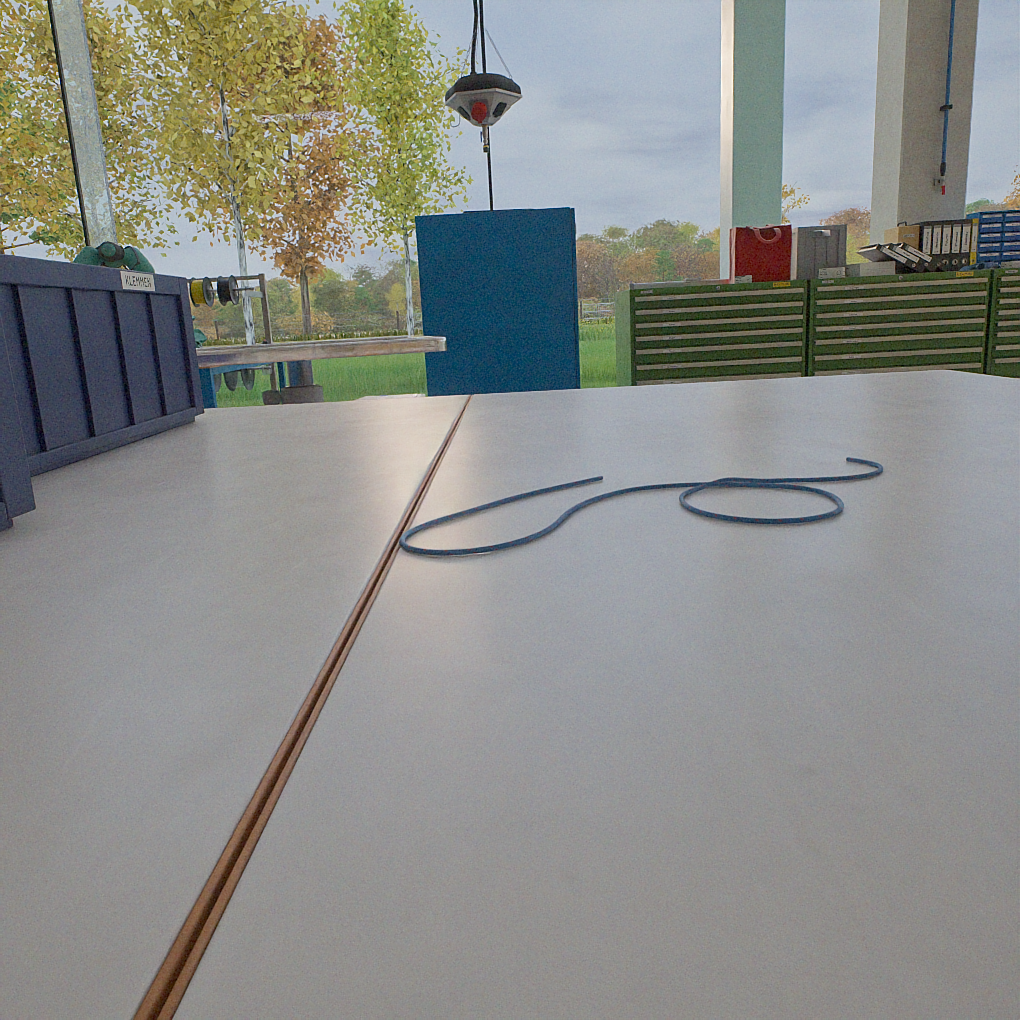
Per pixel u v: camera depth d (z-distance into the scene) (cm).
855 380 135.4
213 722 29.0
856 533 47.8
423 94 2922.9
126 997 17.1
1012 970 16.6
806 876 19.6
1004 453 68.6
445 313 379.7
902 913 18.3
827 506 54.4
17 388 81.5
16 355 81.6
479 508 58.3
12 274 80.3
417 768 25.3
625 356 513.7
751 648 32.7
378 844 21.7
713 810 22.4
